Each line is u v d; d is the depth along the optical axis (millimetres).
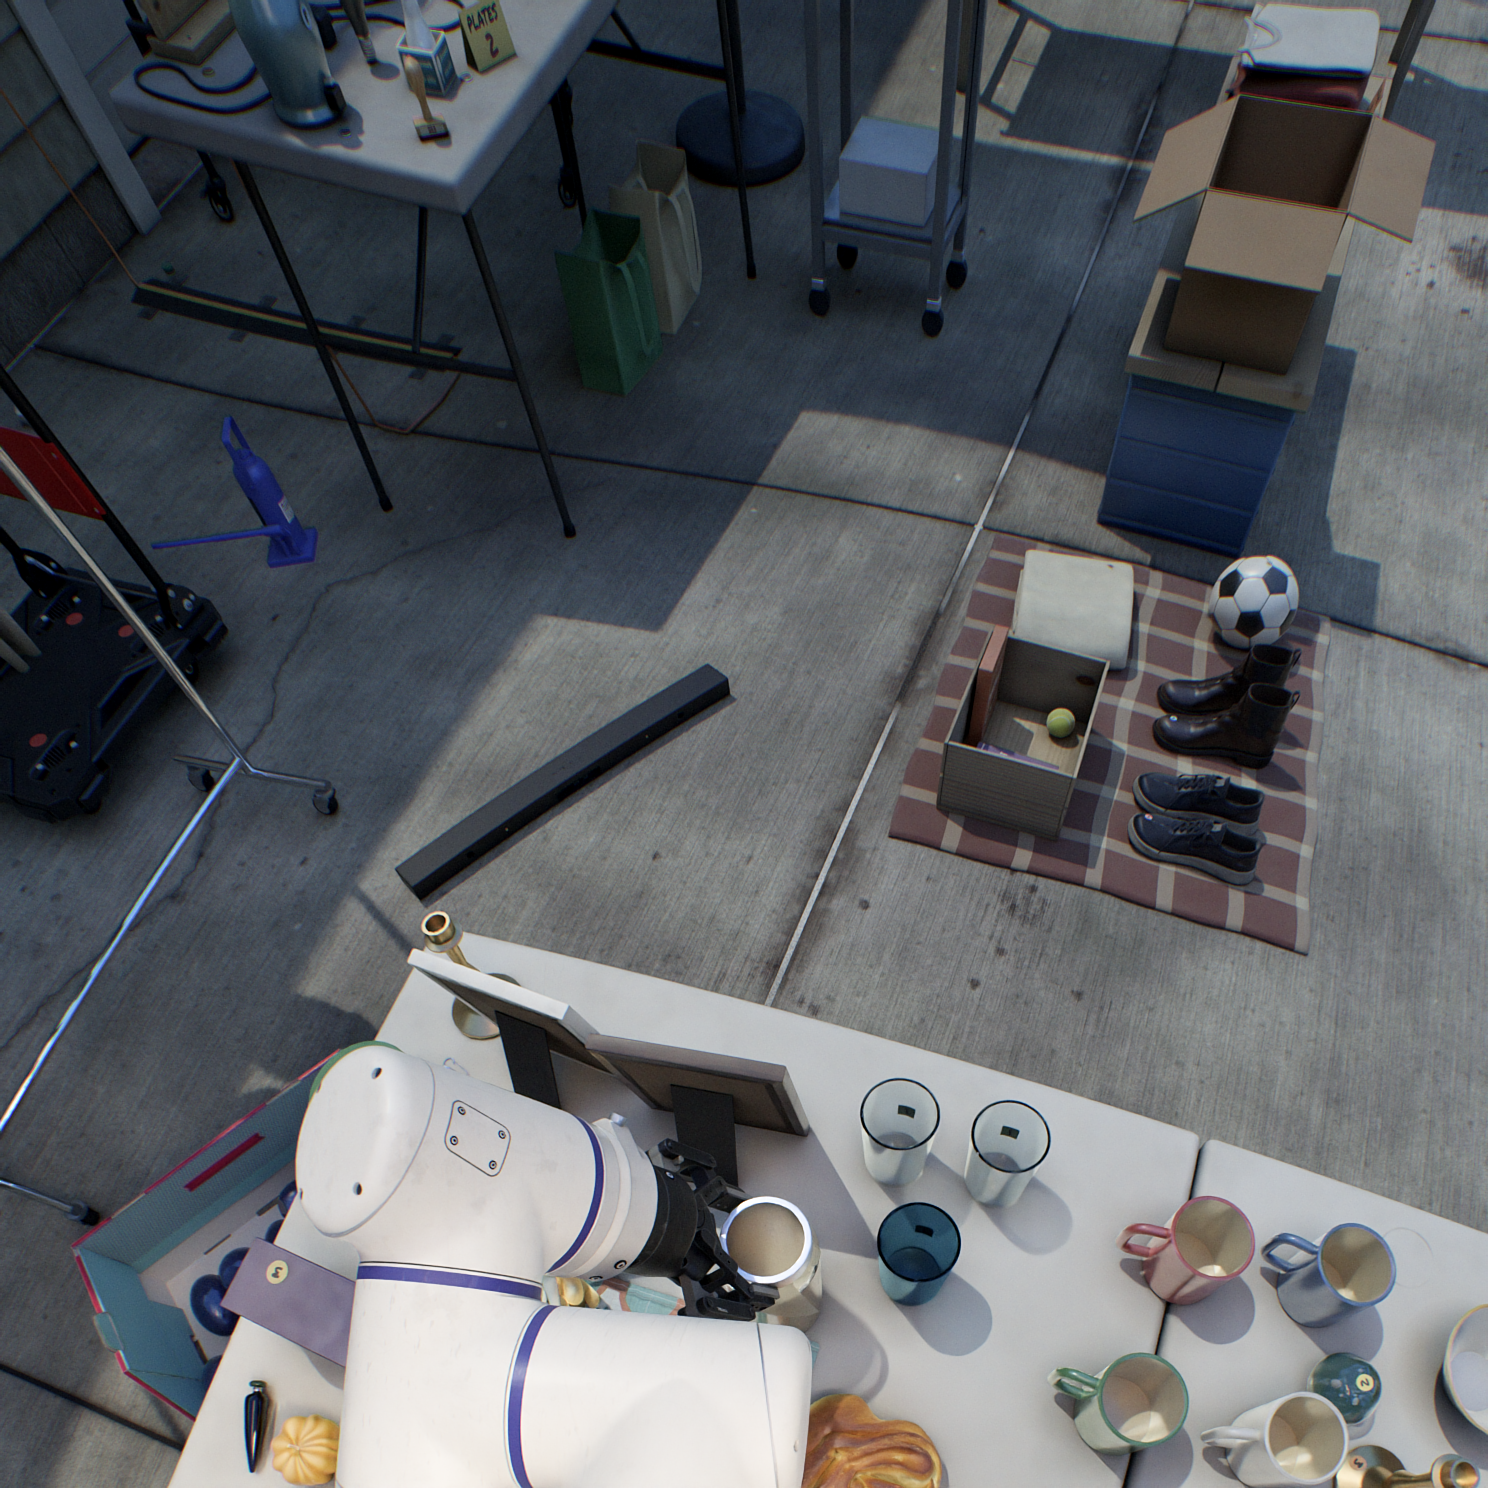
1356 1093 1768
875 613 2144
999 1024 1800
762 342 2525
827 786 1971
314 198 2745
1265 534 2272
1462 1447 842
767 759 1995
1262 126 1730
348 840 1943
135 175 2614
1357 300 2611
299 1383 856
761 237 2698
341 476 2343
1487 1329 839
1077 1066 1776
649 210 2286
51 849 1957
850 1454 797
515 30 1630
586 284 2208
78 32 2597
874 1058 951
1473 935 1886
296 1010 1816
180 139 1571
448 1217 443
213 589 2210
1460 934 1886
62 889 1922
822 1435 805
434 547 2243
